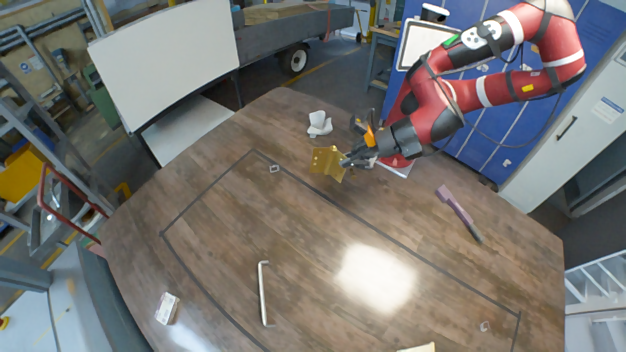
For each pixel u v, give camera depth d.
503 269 0.537
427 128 0.434
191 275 0.554
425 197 0.753
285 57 2.458
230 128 0.992
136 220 0.655
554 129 0.913
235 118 1.043
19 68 1.398
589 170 1.245
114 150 1.985
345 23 2.894
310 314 0.508
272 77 2.896
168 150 1.633
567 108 0.782
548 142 0.986
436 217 0.697
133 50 0.775
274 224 0.685
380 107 2.433
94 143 2.104
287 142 0.927
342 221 0.695
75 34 2.010
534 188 1.257
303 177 0.808
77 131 2.370
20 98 1.585
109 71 0.714
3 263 0.230
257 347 0.438
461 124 0.411
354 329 0.478
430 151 1.982
